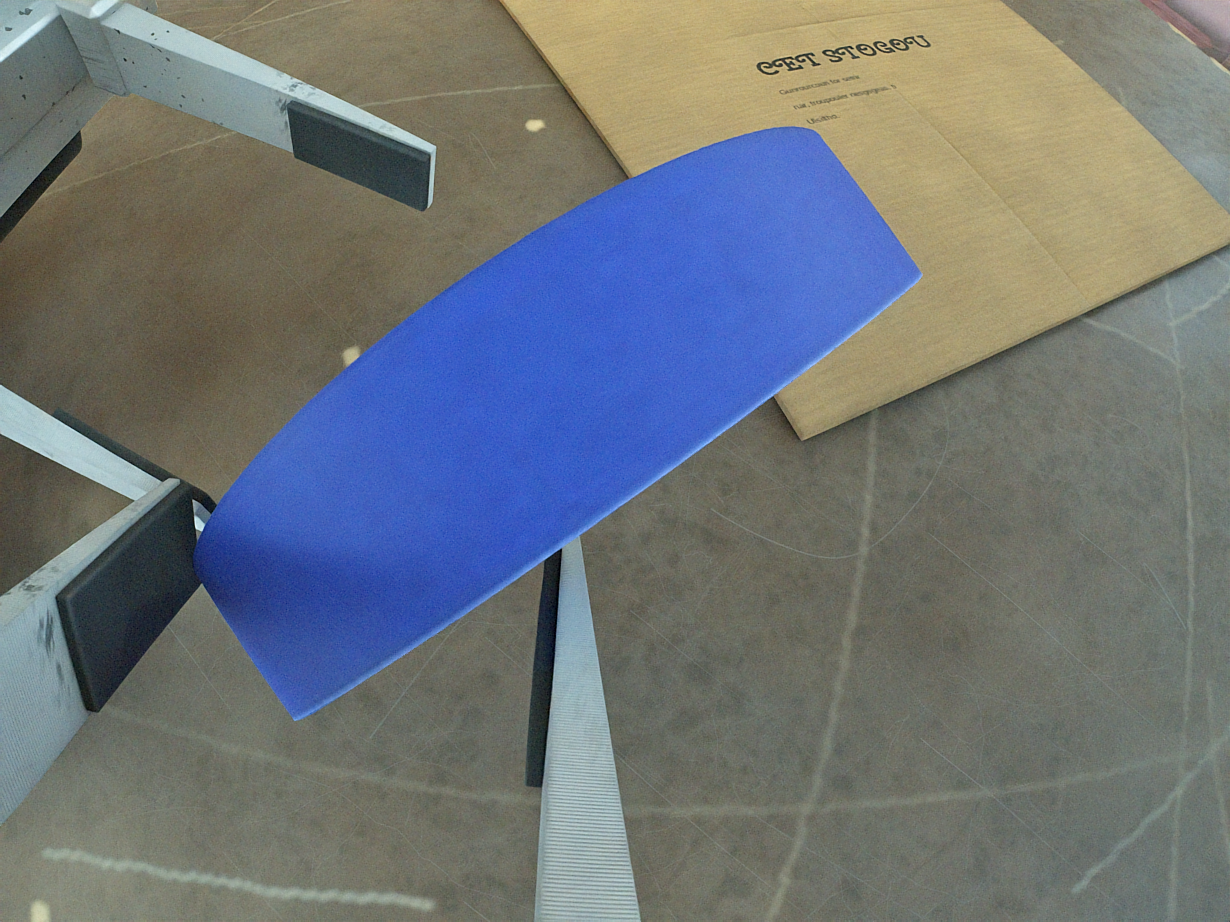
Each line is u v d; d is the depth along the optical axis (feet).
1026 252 0.924
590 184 0.988
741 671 0.706
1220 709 0.662
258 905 0.597
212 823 0.631
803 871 0.620
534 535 0.215
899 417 0.828
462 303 0.214
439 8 1.213
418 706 0.691
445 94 1.087
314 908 0.600
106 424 0.831
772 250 0.239
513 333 0.214
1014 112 1.068
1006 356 0.866
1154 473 0.794
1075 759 0.652
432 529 0.218
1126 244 0.943
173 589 0.300
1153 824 0.613
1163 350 0.877
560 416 0.214
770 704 0.692
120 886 0.594
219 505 0.245
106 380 0.861
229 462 0.806
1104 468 0.798
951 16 1.201
